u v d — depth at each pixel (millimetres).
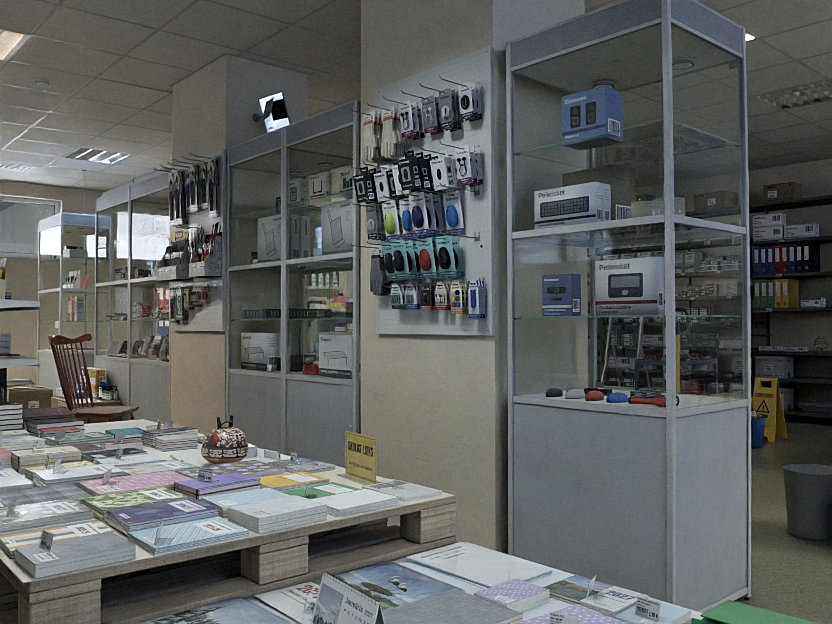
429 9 3540
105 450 2940
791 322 8644
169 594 1774
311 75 5573
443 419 3437
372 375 3839
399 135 3562
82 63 5263
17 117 6628
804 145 7741
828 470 3924
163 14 4440
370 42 3884
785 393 8266
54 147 7786
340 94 6050
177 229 5619
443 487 3432
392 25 3749
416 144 3572
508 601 1705
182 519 1898
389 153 3571
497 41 3245
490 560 2064
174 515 1886
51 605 1519
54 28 4626
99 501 2041
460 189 3197
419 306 3492
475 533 3275
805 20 4510
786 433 6964
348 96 6105
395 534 2369
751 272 9002
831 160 8323
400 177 3327
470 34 3332
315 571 1947
